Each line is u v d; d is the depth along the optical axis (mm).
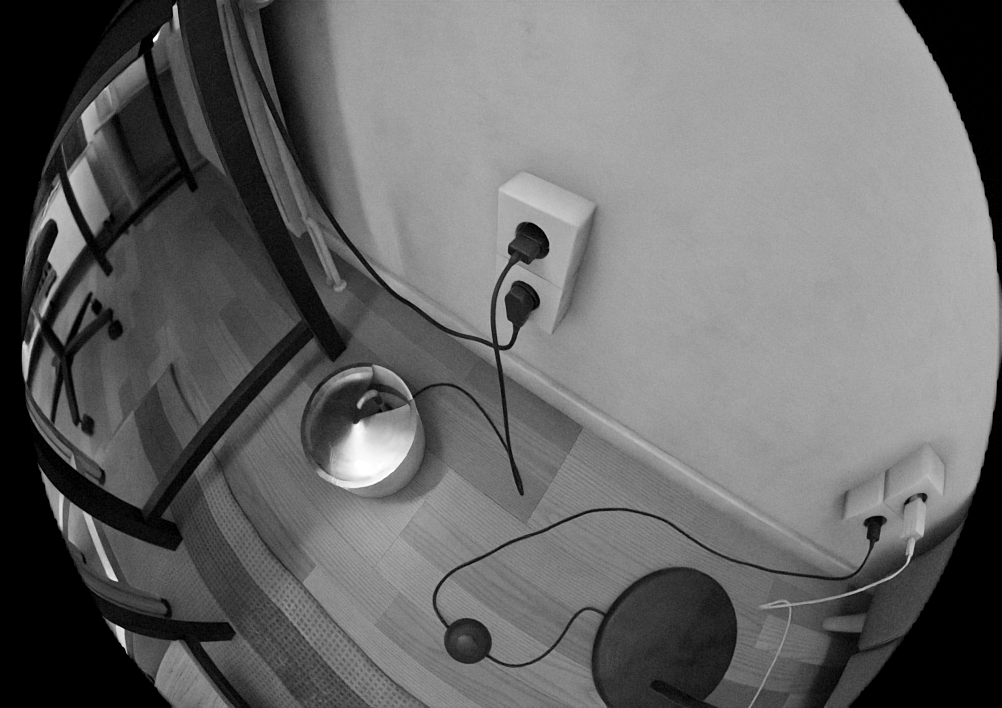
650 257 308
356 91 387
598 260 351
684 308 319
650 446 506
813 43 114
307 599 376
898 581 175
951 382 125
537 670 357
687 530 478
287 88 473
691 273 290
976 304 78
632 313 368
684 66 184
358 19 299
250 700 236
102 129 512
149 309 652
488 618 402
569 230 294
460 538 468
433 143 378
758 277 247
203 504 421
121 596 156
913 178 106
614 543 470
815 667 270
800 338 248
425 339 662
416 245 552
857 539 311
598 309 397
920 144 88
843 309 203
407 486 506
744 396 333
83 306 524
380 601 400
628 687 320
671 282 311
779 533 420
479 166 362
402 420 476
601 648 361
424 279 611
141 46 223
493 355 609
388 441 454
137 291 685
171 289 697
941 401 141
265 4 256
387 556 441
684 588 405
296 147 594
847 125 130
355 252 403
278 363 501
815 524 365
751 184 207
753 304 265
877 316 180
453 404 591
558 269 334
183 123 905
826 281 204
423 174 425
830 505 324
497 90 285
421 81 323
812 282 214
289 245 422
